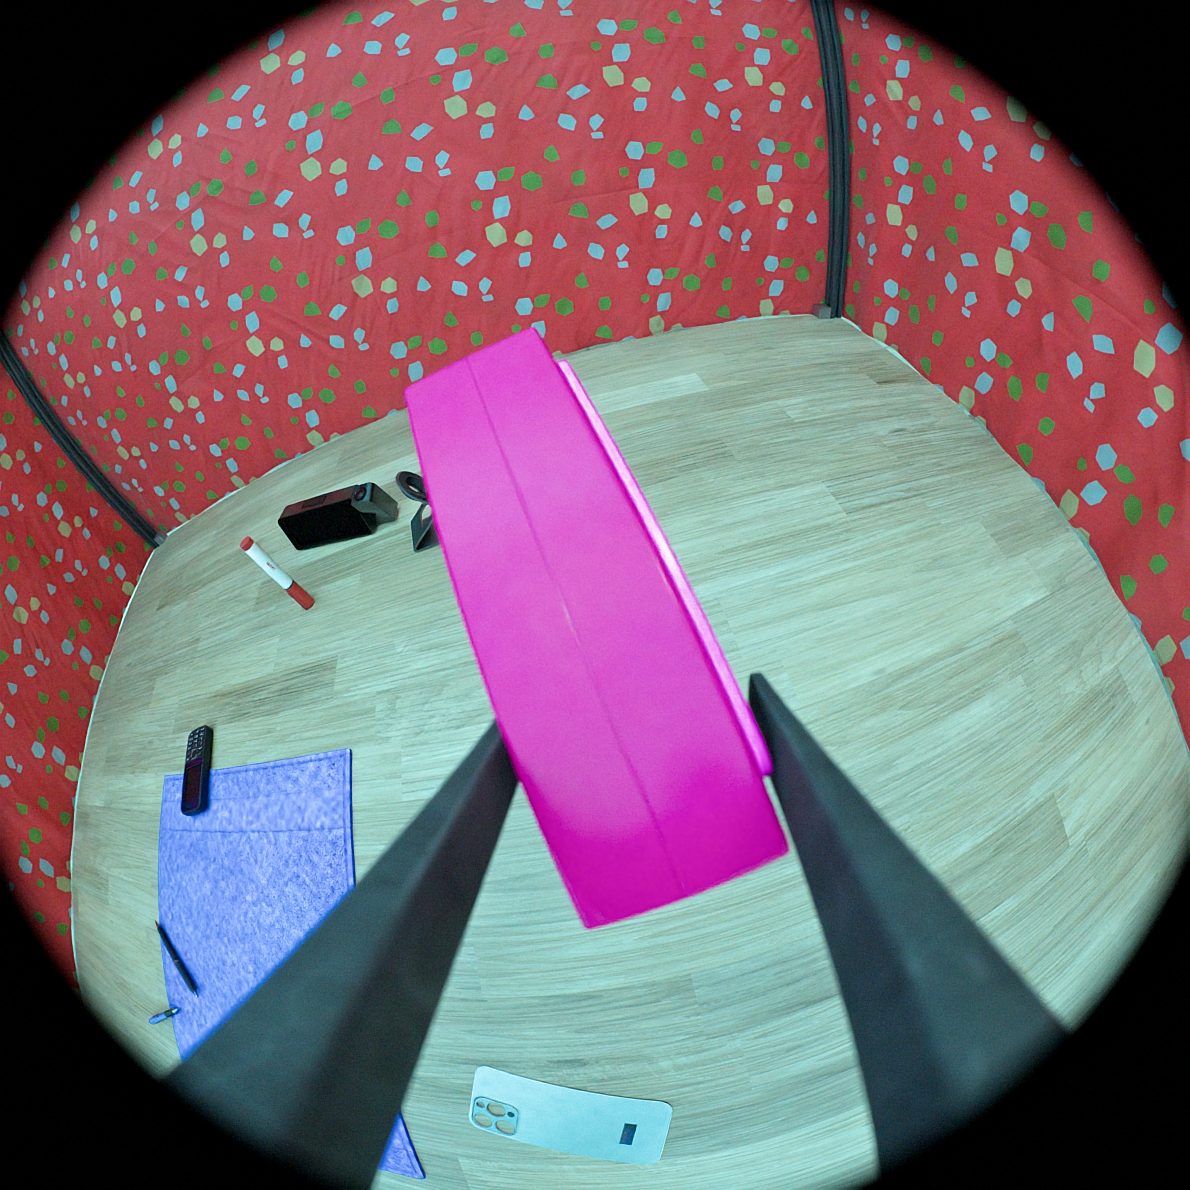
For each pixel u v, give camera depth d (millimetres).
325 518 541
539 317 695
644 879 73
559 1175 128
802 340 673
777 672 356
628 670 85
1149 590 226
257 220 397
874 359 611
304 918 285
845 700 328
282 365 630
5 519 316
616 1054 203
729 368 642
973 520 394
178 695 481
